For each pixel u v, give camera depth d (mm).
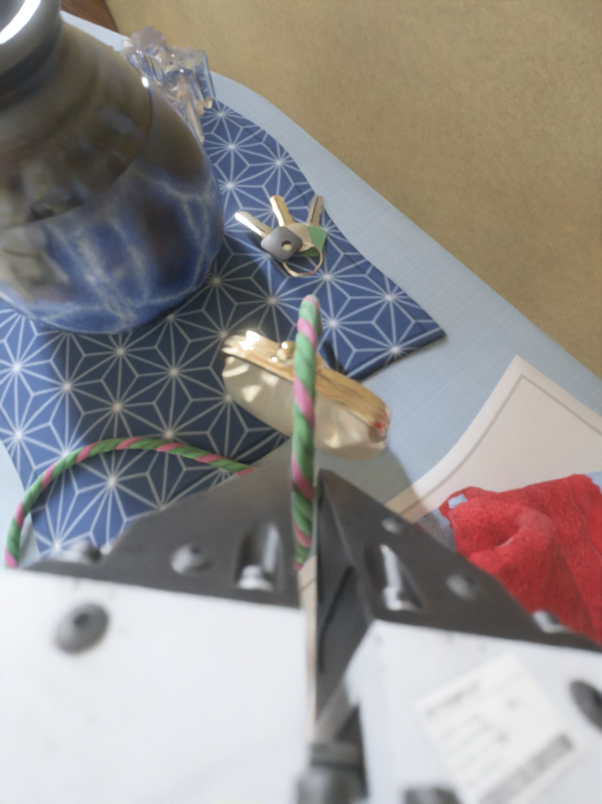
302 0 274
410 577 65
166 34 468
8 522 198
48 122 128
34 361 224
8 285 160
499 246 275
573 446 192
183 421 206
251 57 363
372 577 67
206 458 194
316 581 89
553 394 201
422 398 206
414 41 228
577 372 205
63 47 127
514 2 178
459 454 194
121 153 143
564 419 196
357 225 242
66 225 143
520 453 192
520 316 219
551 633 58
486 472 191
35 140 128
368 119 297
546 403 200
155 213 157
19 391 218
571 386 203
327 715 62
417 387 208
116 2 523
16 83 118
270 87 370
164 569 54
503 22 187
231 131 270
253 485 91
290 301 226
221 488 85
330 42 278
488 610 60
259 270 234
